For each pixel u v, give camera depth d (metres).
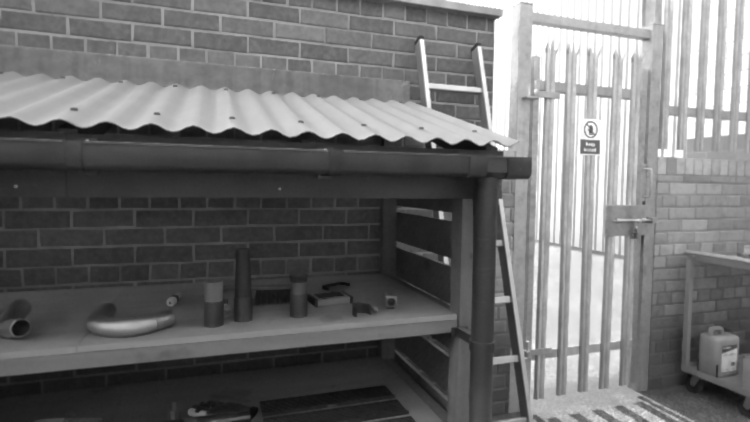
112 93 1.563
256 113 1.482
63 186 1.128
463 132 1.585
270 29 2.093
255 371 2.079
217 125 1.281
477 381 1.407
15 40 1.798
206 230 2.050
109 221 1.928
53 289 1.877
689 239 2.977
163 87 1.935
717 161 3.017
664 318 2.942
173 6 1.963
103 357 1.233
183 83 1.979
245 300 1.437
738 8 3.074
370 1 2.233
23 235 1.836
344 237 2.252
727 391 2.931
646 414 2.619
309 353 2.231
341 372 2.081
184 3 1.976
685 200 2.946
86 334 1.308
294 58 2.136
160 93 1.752
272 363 2.174
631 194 2.796
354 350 2.298
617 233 2.763
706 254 2.672
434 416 1.696
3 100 1.229
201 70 1.998
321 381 1.983
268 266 2.144
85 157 1.020
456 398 1.583
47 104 1.249
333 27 2.183
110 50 1.898
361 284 2.005
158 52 1.953
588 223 2.710
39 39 1.819
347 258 2.262
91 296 1.735
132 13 1.916
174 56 1.974
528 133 2.553
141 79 1.927
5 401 1.767
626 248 2.805
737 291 3.141
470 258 1.563
